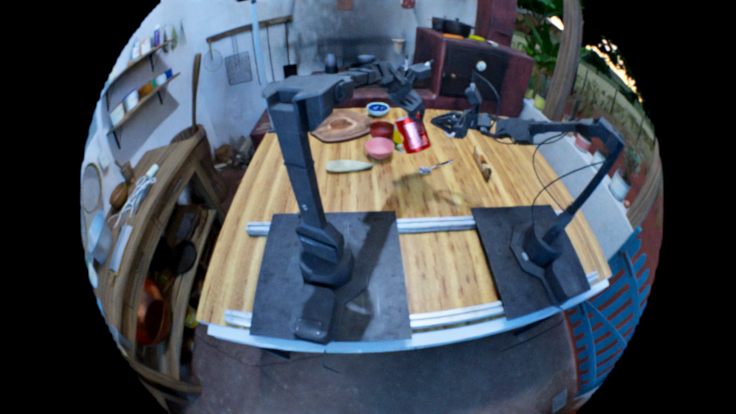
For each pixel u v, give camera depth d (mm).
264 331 465
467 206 793
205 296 538
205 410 728
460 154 1004
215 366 982
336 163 926
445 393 970
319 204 403
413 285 600
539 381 905
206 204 1564
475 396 932
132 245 641
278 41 1687
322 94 257
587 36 4451
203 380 889
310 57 1852
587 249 645
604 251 874
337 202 797
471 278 608
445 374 1051
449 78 1399
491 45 1274
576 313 1066
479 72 1357
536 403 792
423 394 977
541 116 1404
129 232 662
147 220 768
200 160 1542
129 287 577
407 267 637
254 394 914
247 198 805
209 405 770
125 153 939
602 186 902
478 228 683
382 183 863
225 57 1628
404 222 707
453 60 1302
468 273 619
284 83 284
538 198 828
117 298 451
